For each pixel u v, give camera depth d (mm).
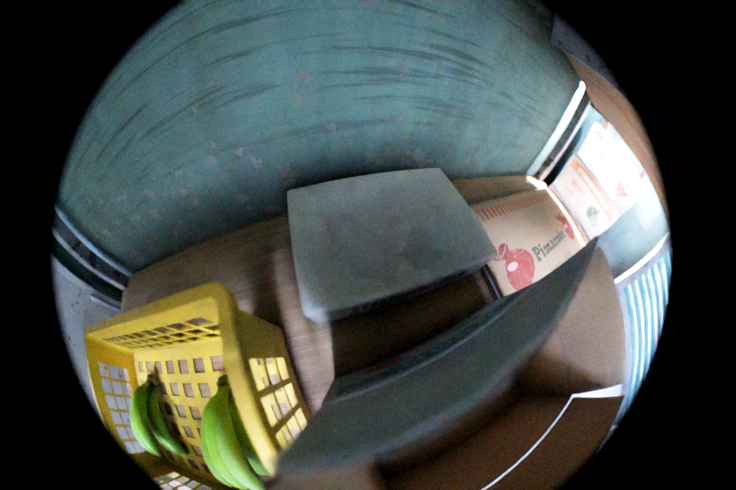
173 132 148
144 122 96
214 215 327
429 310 292
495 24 88
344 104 241
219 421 121
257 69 143
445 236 254
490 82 223
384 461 163
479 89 242
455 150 398
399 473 148
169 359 200
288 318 276
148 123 103
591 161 296
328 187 289
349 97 232
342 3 85
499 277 291
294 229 248
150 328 120
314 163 327
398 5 92
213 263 311
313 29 116
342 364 248
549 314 59
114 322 79
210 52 84
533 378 179
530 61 142
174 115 128
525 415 139
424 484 105
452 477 99
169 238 303
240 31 79
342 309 208
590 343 88
